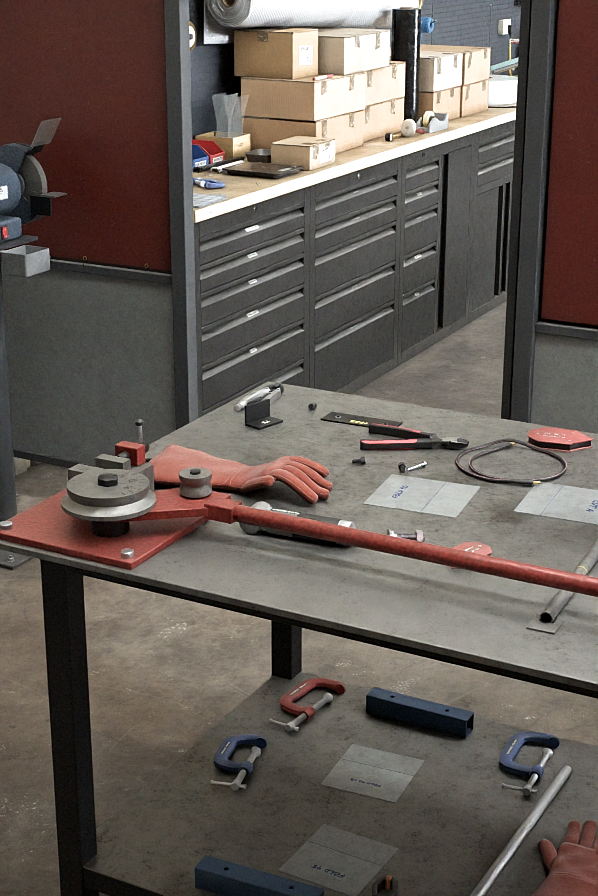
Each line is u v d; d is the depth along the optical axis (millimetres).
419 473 2635
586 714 3595
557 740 2939
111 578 2347
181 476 2362
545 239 3854
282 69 5638
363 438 2810
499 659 1978
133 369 4535
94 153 4371
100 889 2575
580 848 2598
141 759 3400
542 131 3696
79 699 2486
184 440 2798
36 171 4290
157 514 2320
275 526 2288
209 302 4901
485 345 6667
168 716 3583
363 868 2573
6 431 4419
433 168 6359
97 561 2270
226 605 2255
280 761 2899
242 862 2590
